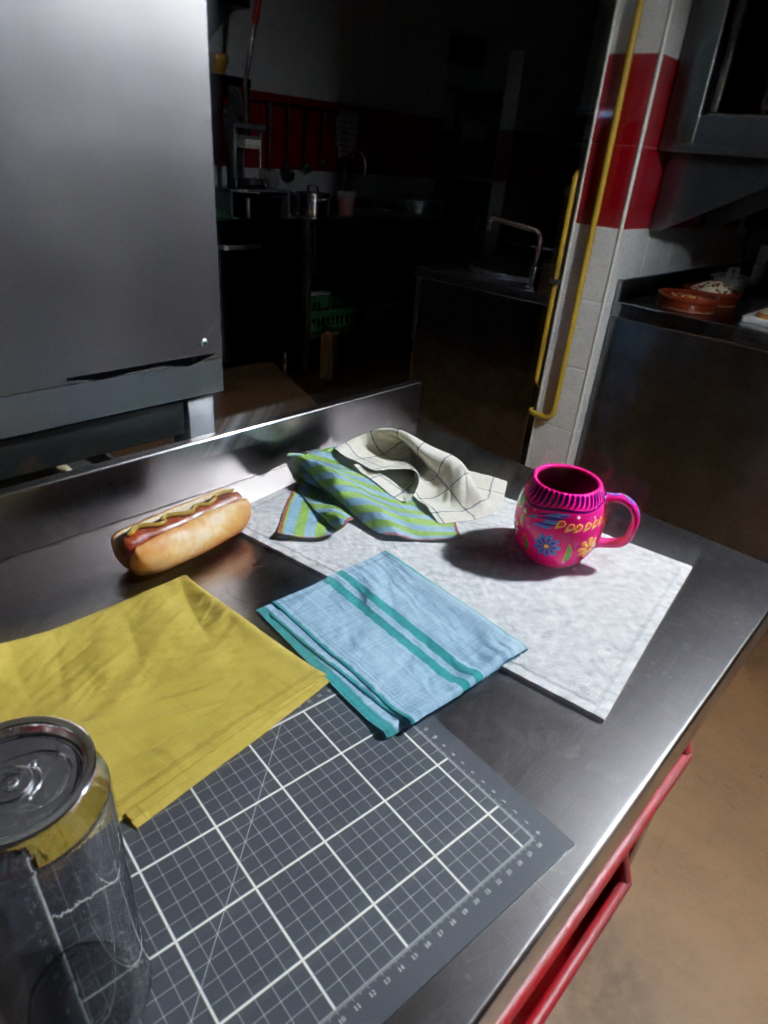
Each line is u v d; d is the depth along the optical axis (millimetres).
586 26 5675
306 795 437
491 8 4784
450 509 799
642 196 1768
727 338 1705
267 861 394
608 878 650
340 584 643
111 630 564
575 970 827
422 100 4651
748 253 2632
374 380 3903
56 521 676
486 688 543
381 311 4382
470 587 662
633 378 1913
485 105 6388
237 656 547
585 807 448
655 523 825
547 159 6023
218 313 755
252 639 566
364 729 491
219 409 3291
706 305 1774
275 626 588
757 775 1507
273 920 364
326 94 4065
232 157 3346
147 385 727
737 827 1380
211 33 3346
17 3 509
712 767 1518
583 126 6071
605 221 1776
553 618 627
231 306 3389
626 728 516
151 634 563
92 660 530
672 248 2052
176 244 685
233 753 460
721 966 1129
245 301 3440
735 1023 1052
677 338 1792
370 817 426
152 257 672
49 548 673
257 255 3383
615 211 1750
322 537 725
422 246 4249
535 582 679
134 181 629
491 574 686
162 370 733
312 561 681
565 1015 1046
